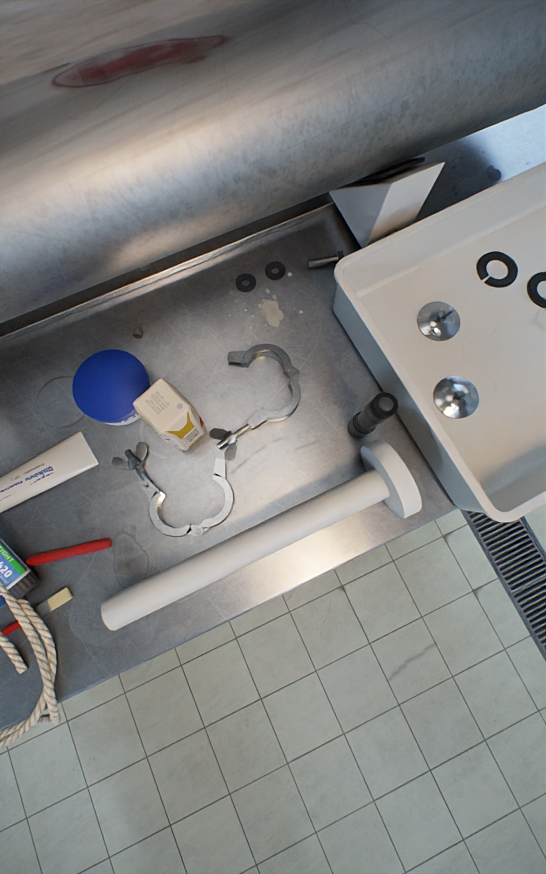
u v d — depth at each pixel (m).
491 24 0.314
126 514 0.419
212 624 0.394
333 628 1.172
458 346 0.452
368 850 1.052
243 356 0.437
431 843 1.054
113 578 0.405
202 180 0.312
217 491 0.423
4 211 0.282
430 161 0.513
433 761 1.095
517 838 1.054
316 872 1.043
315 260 0.470
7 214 0.284
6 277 0.311
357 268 0.415
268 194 0.347
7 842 1.065
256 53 0.287
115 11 0.376
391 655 1.154
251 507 0.419
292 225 0.493
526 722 1.113
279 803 1.078
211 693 1.138
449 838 1.056
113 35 0.392
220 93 0.287
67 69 0.284
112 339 0.463
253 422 0.421
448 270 0.473
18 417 0.444
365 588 1.195
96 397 0.409
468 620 1.173
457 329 0.453
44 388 0.451
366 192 0.415
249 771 1.095
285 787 1.086
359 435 0.418
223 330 0.464
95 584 0.404
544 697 1.126
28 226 0.292
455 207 0.410
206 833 1.065
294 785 1.087
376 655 1.155
